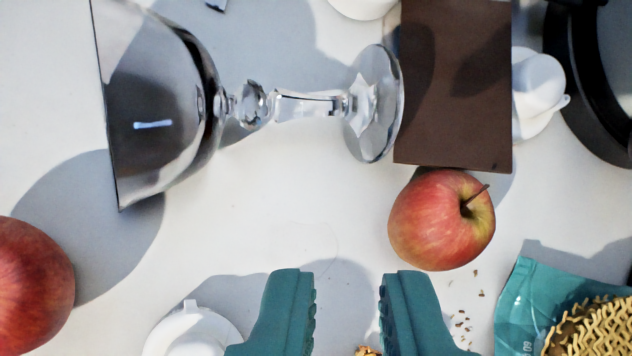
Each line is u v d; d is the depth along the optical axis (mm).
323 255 285
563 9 290
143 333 263
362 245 291
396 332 83
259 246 275
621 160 319
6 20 232
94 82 245
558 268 329
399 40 272
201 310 247
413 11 275
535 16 306
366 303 295
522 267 303
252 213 272
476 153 255
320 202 281
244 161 268
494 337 310
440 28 272
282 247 278
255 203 272
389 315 93
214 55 258
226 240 270
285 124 272
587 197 330
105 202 252
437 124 259
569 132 321
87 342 257
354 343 296
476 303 315
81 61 242
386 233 294
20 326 191
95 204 251
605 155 321
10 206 241
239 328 277
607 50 278
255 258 275
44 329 203
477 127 258
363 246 291
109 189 252
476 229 240
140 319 262
